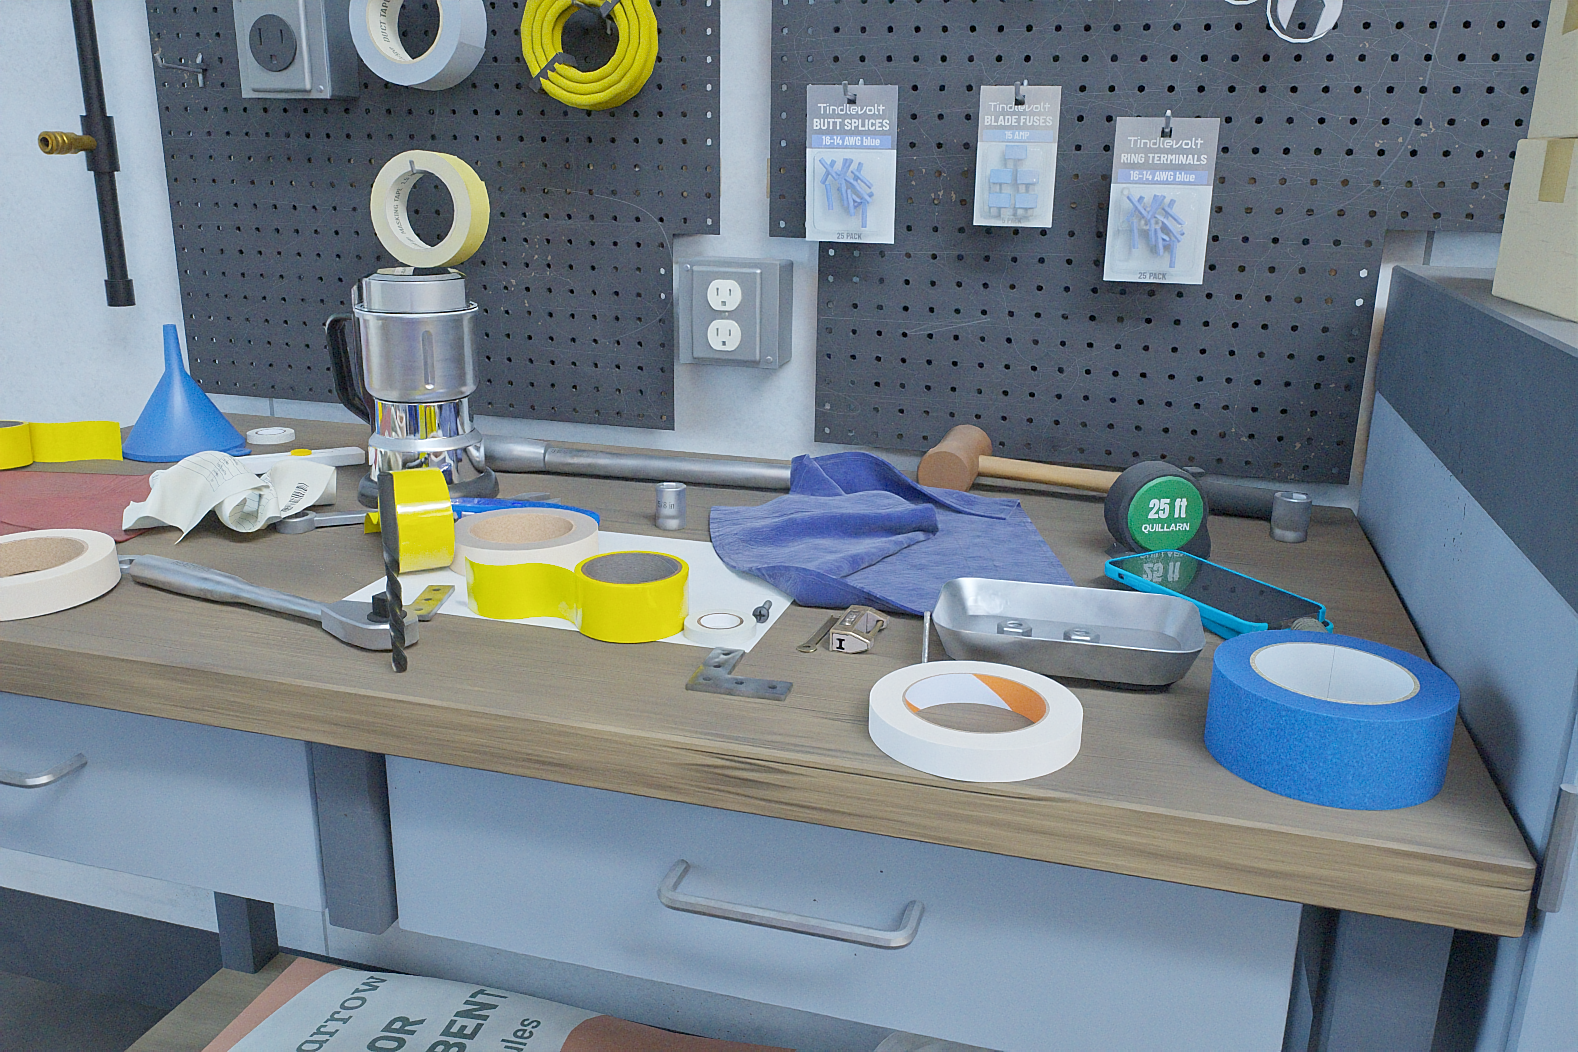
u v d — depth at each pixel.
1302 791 0.619
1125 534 0.973
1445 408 0.841
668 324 1.292
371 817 0.792
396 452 1.078
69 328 1.536
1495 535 0.703
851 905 0.716
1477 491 0.742
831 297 1.237
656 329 1.297
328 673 0.750
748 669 0.766
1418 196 1.071
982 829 0.640
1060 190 1.151
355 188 1.350
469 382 1.093
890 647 0.805
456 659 0.773
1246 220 1.114
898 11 1.148
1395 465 0.998
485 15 1.225
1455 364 0.825
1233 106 1.092
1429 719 0.604
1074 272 1.166
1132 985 0.680
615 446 1.337
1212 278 1.134
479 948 1.620
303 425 1.410
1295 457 1.156
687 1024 1.559
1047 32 1.118
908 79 1.161
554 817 0.757
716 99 1.216
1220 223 1.120
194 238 1.423
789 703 0.720
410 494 0.893
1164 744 0.678
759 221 1.261
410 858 0.797
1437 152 1.058
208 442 1.254
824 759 0.656
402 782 0.783
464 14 1.189
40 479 1.161
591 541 0.944
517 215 1.306
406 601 0.868
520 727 0.702
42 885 1.818
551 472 1.225
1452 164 1.058
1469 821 0.604
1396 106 1.058
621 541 1.010
